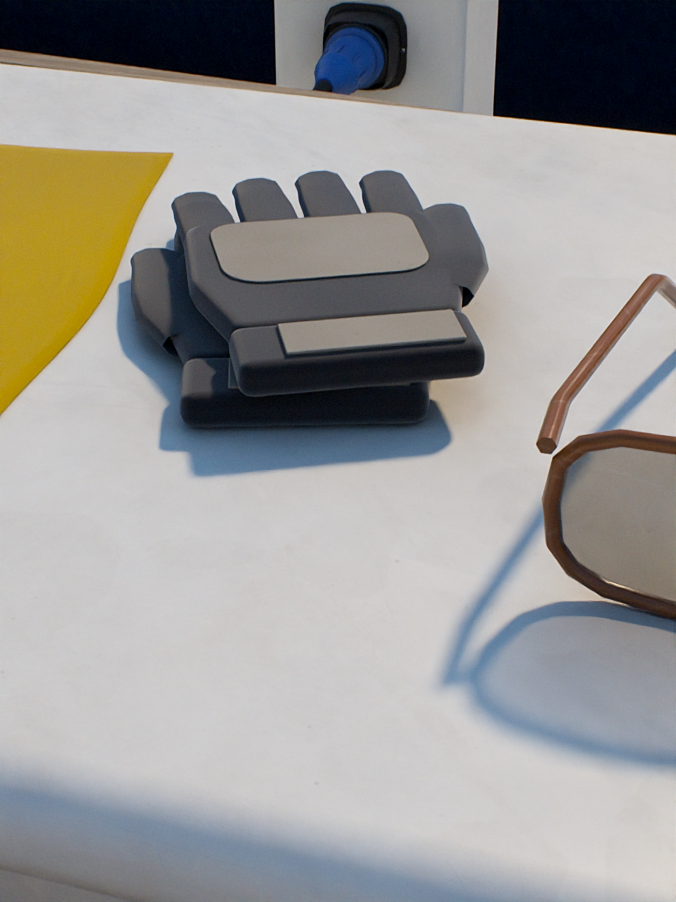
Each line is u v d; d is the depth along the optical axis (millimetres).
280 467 420
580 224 551
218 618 366
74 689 345
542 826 310
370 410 432
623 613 367
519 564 383
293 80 1852
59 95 660
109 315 493
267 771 323
